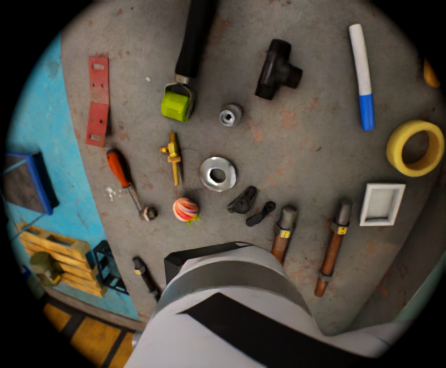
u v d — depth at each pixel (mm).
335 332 504
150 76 289
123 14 252
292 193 336
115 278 2138
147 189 385
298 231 369
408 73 226
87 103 325
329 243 352
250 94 278
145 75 289
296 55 246
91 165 384
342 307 449
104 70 293
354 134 277
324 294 436
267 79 241
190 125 313
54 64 1168
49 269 1933
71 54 289
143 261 492
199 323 54
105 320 2898
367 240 352
